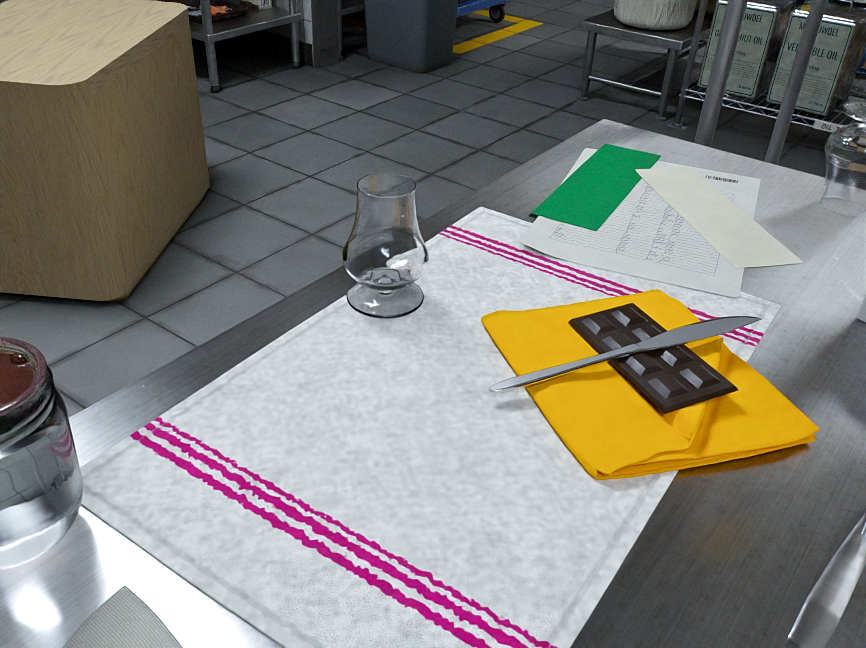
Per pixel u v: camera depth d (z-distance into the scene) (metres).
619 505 0.529
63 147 1.875
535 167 0.980
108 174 1.978
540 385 0.612
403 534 0.502
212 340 0.663
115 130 1.995
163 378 0.620
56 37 2.083
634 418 0.584
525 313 0.693
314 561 0.482
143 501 0.515
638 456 0.548
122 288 2.120
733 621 0.464
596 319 0.670
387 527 0.506
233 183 2.769
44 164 1.904
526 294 0.737
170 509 0.511
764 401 0.612
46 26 2.157
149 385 0.613
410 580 0.474
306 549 0.489
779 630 0.460
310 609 0.455
